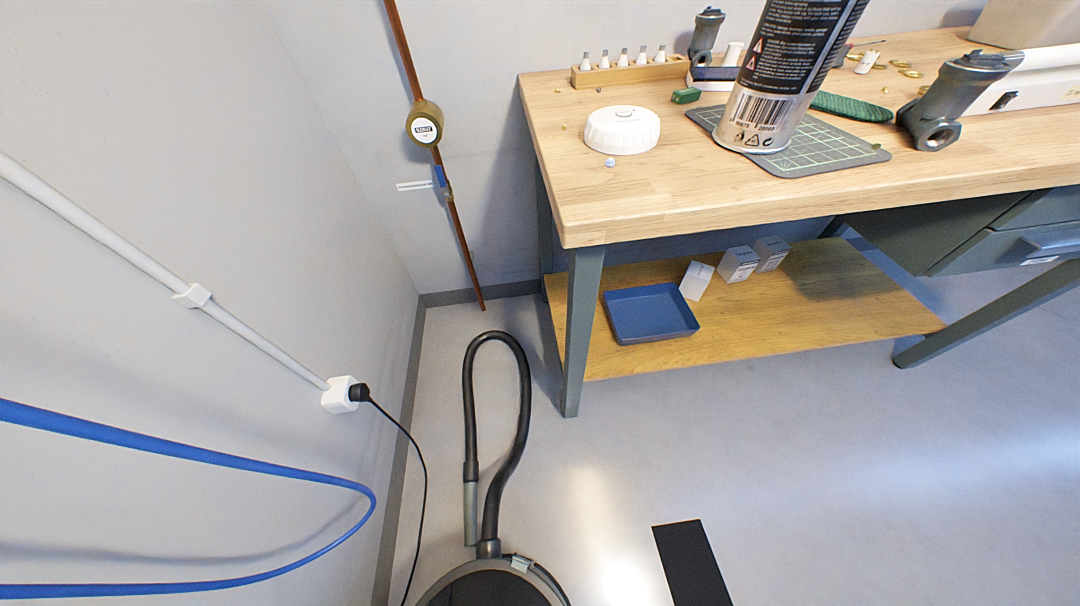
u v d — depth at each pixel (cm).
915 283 131.6
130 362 33.9
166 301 38.0
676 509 86.4
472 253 115.0
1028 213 50.6
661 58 63.6
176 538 35.9
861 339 94.9
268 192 56.4
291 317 58.0
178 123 42.2
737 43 65.7
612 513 86.6
